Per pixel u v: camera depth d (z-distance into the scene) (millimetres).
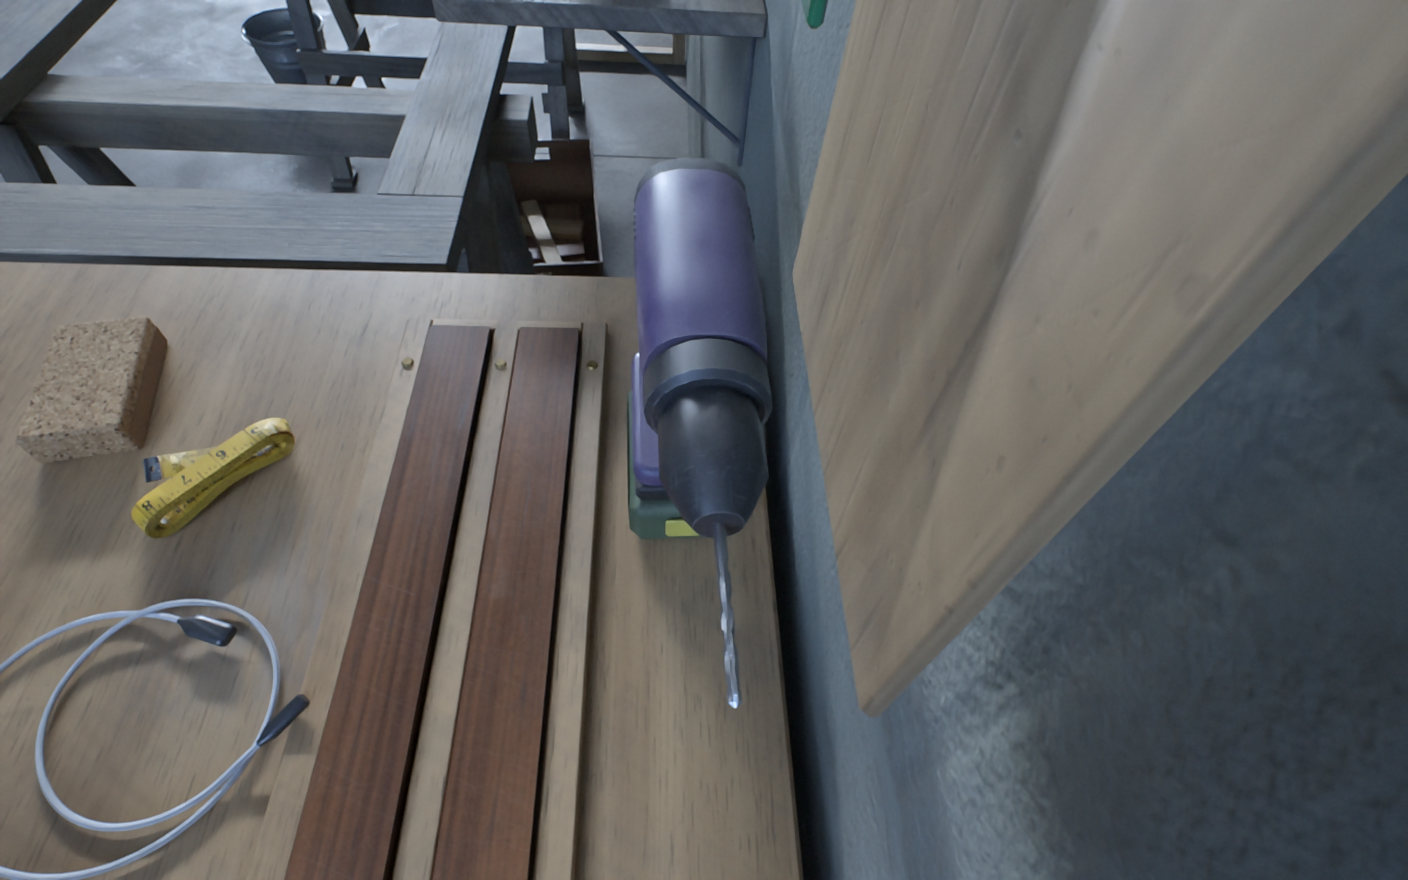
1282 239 59
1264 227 60
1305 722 113
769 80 662
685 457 278
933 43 130
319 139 1033
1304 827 113
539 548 472
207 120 1004
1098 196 82
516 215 1287
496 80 1028
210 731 412
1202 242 66
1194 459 137
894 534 145
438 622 452
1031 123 96
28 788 389
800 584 504
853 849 367
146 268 622
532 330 585
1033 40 96
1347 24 53
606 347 594
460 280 639
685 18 670
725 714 436
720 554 272
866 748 346
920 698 276
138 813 386
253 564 472
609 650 454
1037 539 97
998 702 214
